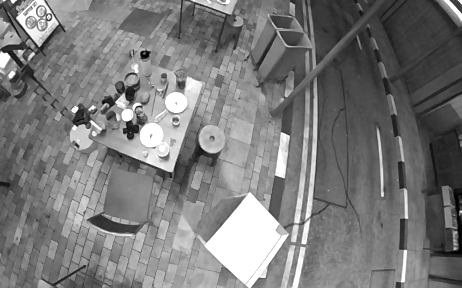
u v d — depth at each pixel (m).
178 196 1.993
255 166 2.325
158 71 1.584
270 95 2.761
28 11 1.566
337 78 3.403
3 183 1.356
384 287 2.131
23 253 1.285
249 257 1.161
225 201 1.799
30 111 1.801
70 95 2.026
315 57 3.427
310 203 2.333
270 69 2.388
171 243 1.807
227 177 2.194
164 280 1.653
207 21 3.005
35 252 1.341
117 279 1.530
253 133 2.472
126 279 1.556
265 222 1.269
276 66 2.337
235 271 1.108
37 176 1.612
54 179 1.672
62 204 1.619
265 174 2.321
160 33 2.681
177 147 1.407
